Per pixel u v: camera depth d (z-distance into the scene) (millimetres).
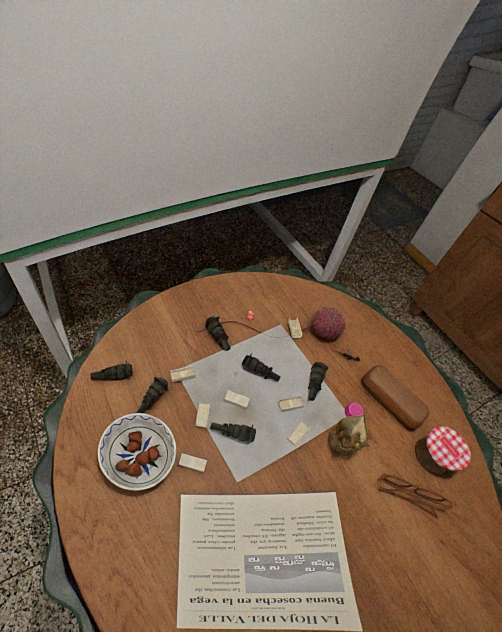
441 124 2576
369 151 1068
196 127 755
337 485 622
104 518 577
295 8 633
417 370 784
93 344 826
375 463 647
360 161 1087
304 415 710
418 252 2104
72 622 1003
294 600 503
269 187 1010
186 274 1985
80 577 517
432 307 1680
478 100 2314
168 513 588
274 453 659
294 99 802
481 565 543
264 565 533
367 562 540
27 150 630
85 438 668
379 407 724
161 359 788
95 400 720
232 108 755
